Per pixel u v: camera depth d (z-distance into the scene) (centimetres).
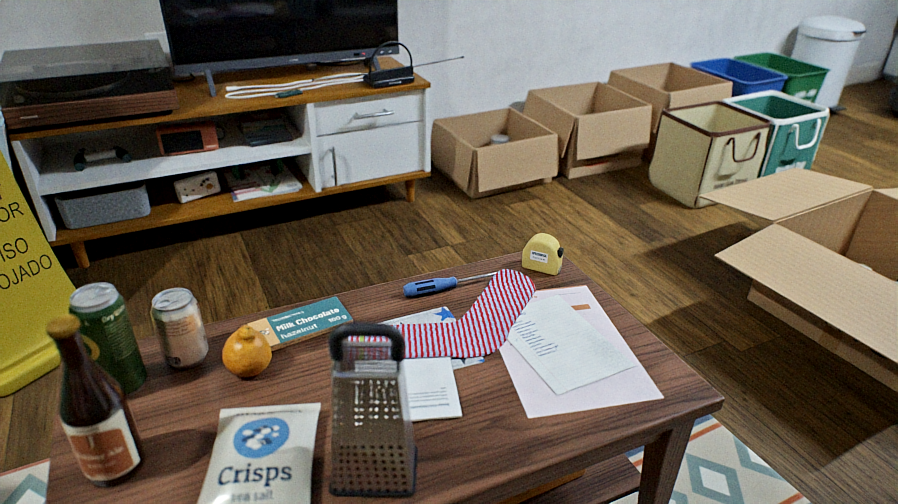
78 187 176.3
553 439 85.6
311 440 81.9
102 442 73.8
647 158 271.1
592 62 281.1
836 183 193.4
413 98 210.1
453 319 107.5
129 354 87.6
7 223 140.6
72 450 82.5
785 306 173.2
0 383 143.0
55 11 185.1
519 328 105.7
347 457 74.3
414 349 99.2
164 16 183.0
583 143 243.1
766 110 260.9
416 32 237.5
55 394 146.0
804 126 234.5
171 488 77.8
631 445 95.5
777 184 195.3
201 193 202.0
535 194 239.4
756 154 229.7
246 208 200.5
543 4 255.9
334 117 200.9
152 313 90.9
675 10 287.8
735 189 193.2
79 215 183.1
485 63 257.2
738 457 133.4
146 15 195.7
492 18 248.8
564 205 232.1
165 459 81.5
